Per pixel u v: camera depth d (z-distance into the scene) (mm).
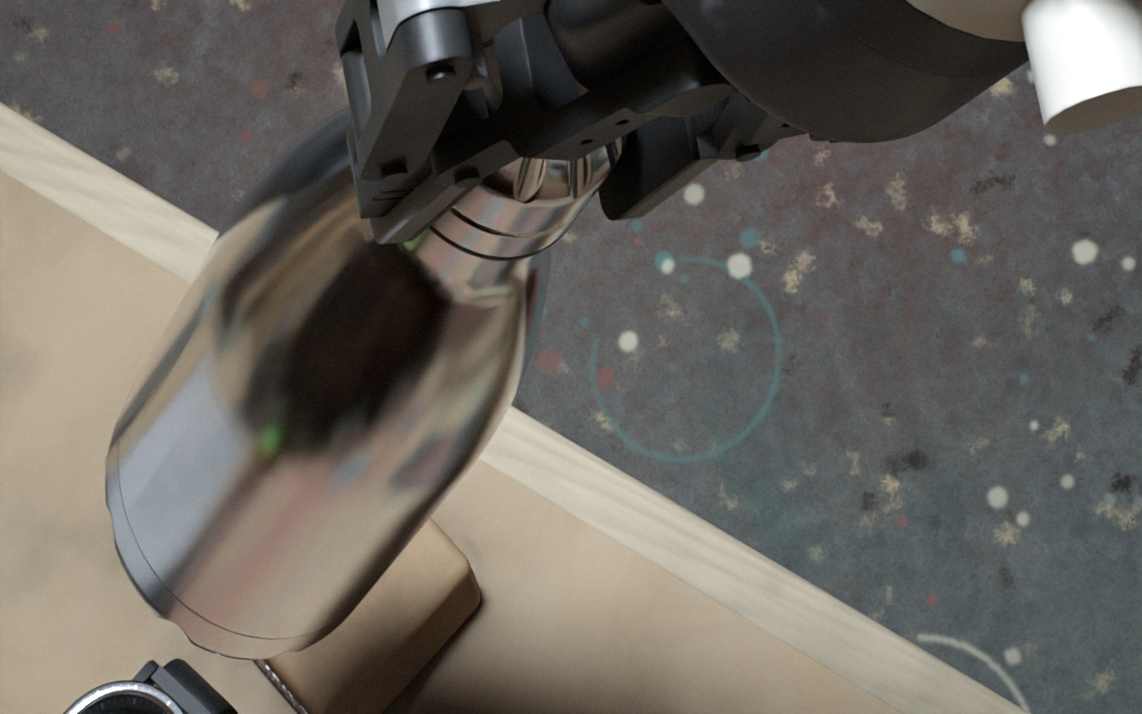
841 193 1963
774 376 1921
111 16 2084
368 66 528
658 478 1905
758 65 485
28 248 1019
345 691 915
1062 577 1847
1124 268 1918
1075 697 1817
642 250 1966
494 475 966
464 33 501
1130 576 1841
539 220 600
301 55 2053
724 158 596
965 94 488
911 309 1926
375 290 632
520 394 1938
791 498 1888
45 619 967
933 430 1893
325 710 914
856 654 929
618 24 507
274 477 679
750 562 945
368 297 633
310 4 2067
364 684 917
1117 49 444
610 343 1944
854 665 928
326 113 2034
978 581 1852
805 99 487
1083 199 1939
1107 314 1907
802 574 1869
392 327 635
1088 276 1919
